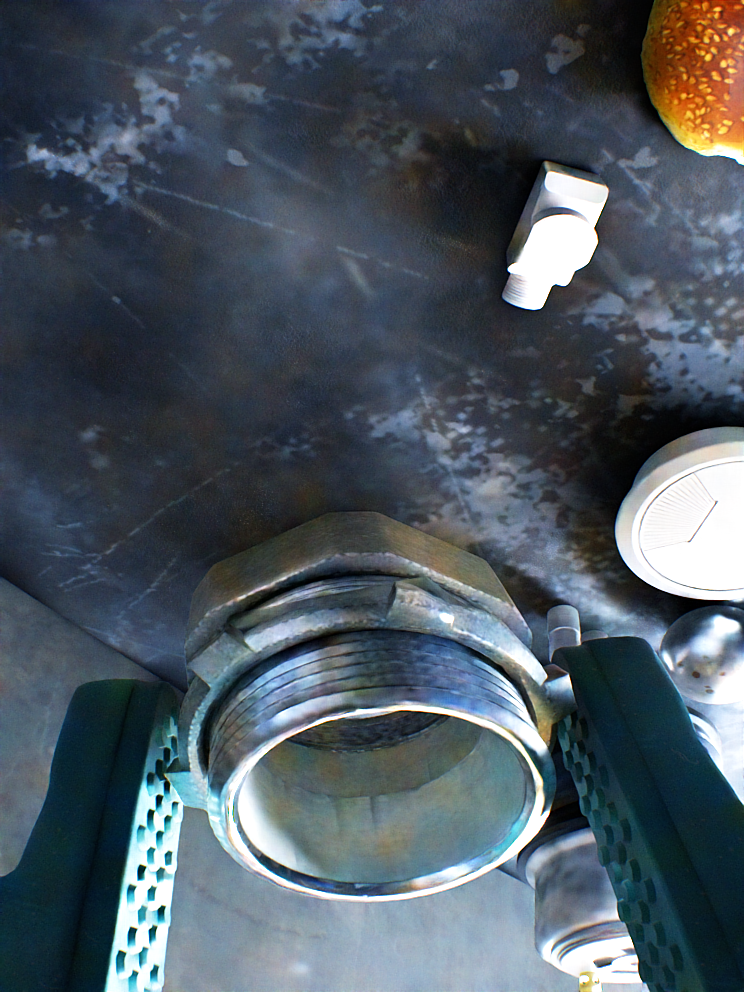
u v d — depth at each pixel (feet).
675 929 0.220
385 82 0.753
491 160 0.789
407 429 0.986
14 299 0.934
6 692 1.087
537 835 1.099
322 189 0.825
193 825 1.160
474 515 1.050
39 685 1.132
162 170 0.828
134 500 1.094
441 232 0.840
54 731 1.102
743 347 0.876
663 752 0.283
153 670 1.299
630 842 0.264
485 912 1.454
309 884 0.286
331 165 0.809
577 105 0.746
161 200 0.848
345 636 0.293
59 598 1.224
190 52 0.751
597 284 0.854
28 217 0.871
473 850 0.294
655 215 0.802
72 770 0.297
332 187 0.823
